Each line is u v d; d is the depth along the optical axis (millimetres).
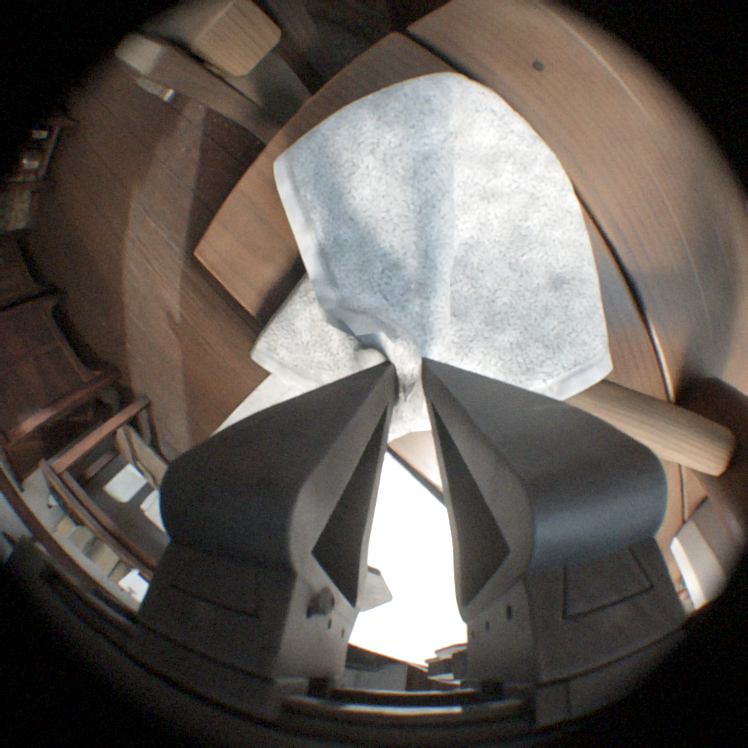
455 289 111
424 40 77
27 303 867
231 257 138
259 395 212
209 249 138
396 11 325
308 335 127
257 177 119
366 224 91
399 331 82
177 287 1019
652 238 95
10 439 574
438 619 353
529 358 100
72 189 860
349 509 61
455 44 75
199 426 1317
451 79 62
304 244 105
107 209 901
